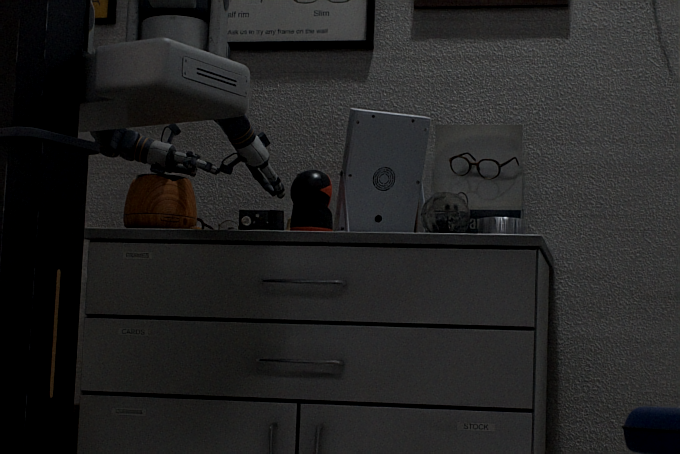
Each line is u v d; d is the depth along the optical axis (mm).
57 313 2338
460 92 3474
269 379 3013
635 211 3356
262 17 3589
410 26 3519
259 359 2983
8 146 2311
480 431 2912
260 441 3001
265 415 3006
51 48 2378
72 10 2423
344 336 2992
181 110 2527
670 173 3351
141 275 3097
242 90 2508
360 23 3536
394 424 2949
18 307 2288
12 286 2289
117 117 2618
